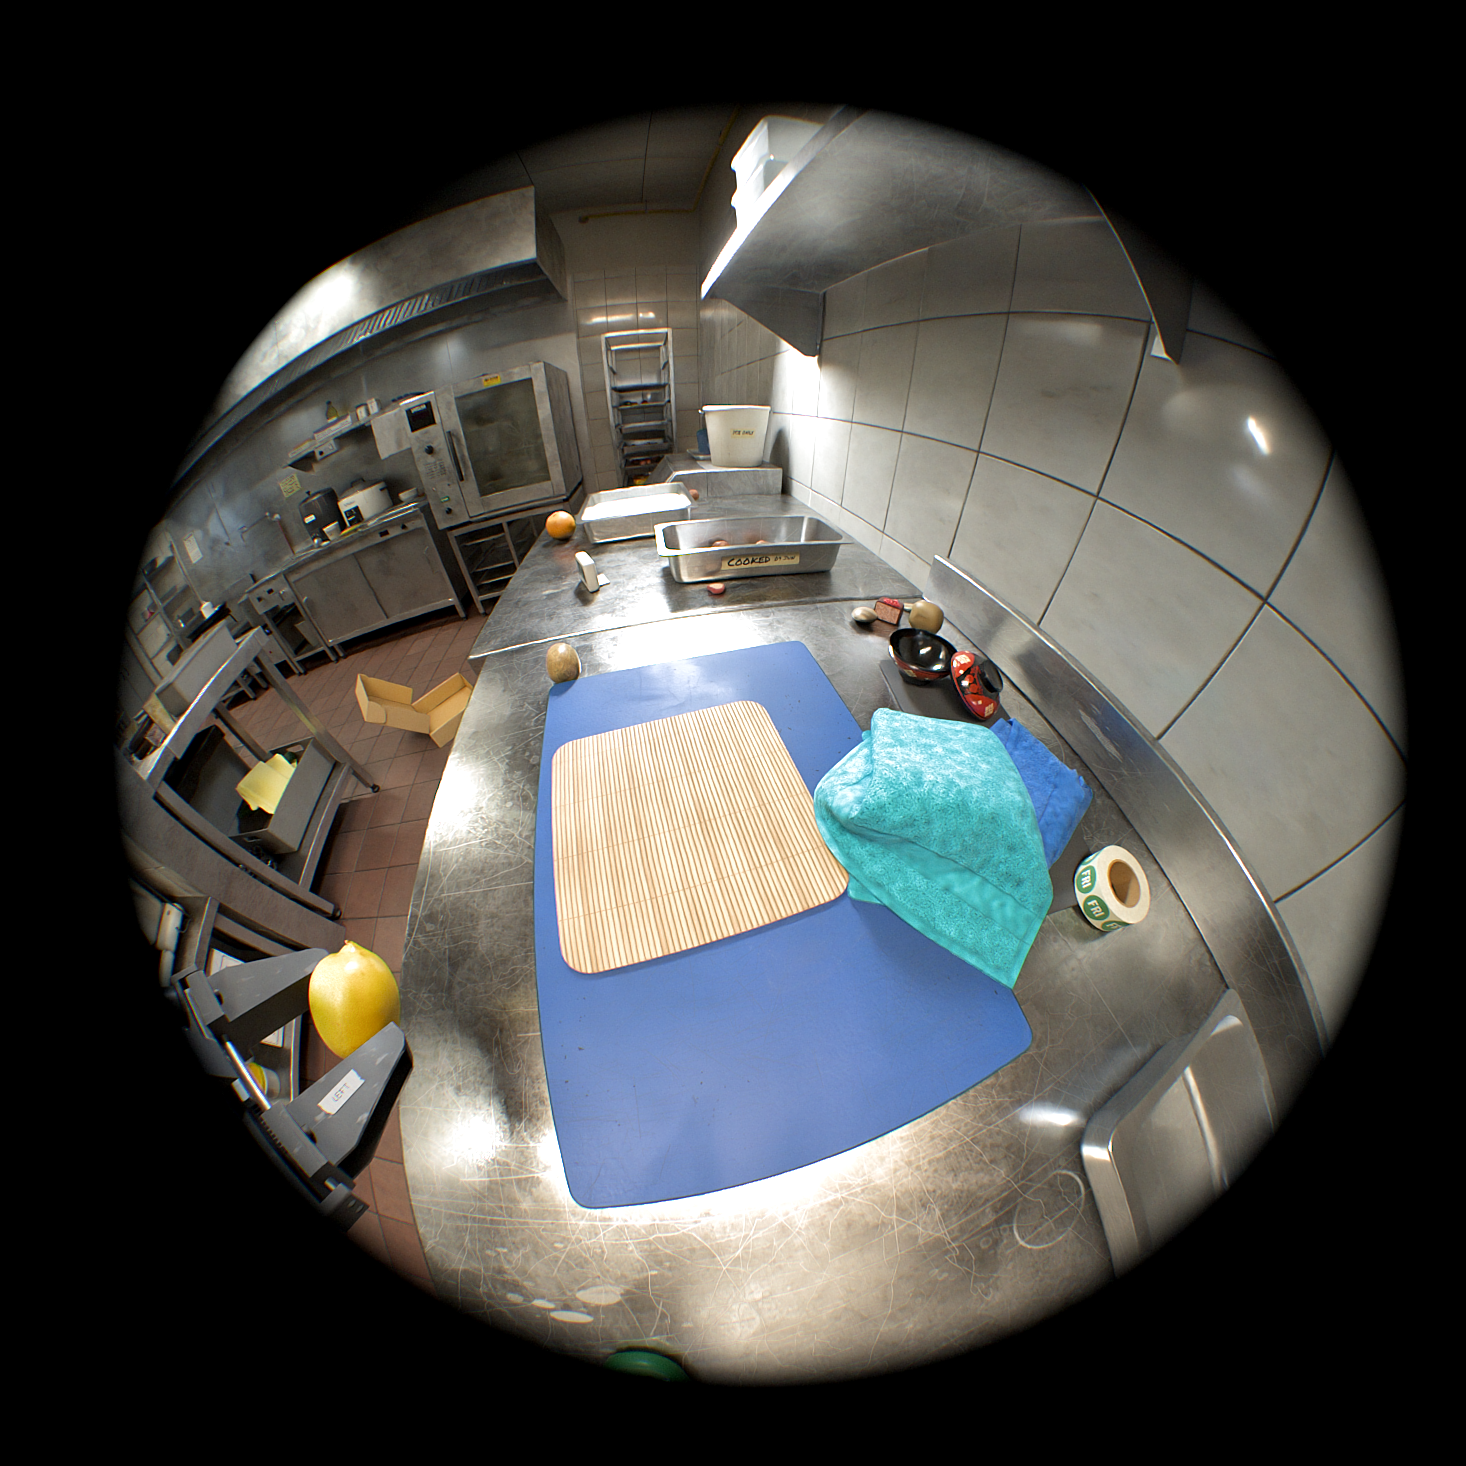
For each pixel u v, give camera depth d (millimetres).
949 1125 153
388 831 1136
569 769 305
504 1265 71
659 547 536
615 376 1803
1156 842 265
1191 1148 85
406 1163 101
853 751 316
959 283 275
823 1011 194
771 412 952
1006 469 369
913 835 224
